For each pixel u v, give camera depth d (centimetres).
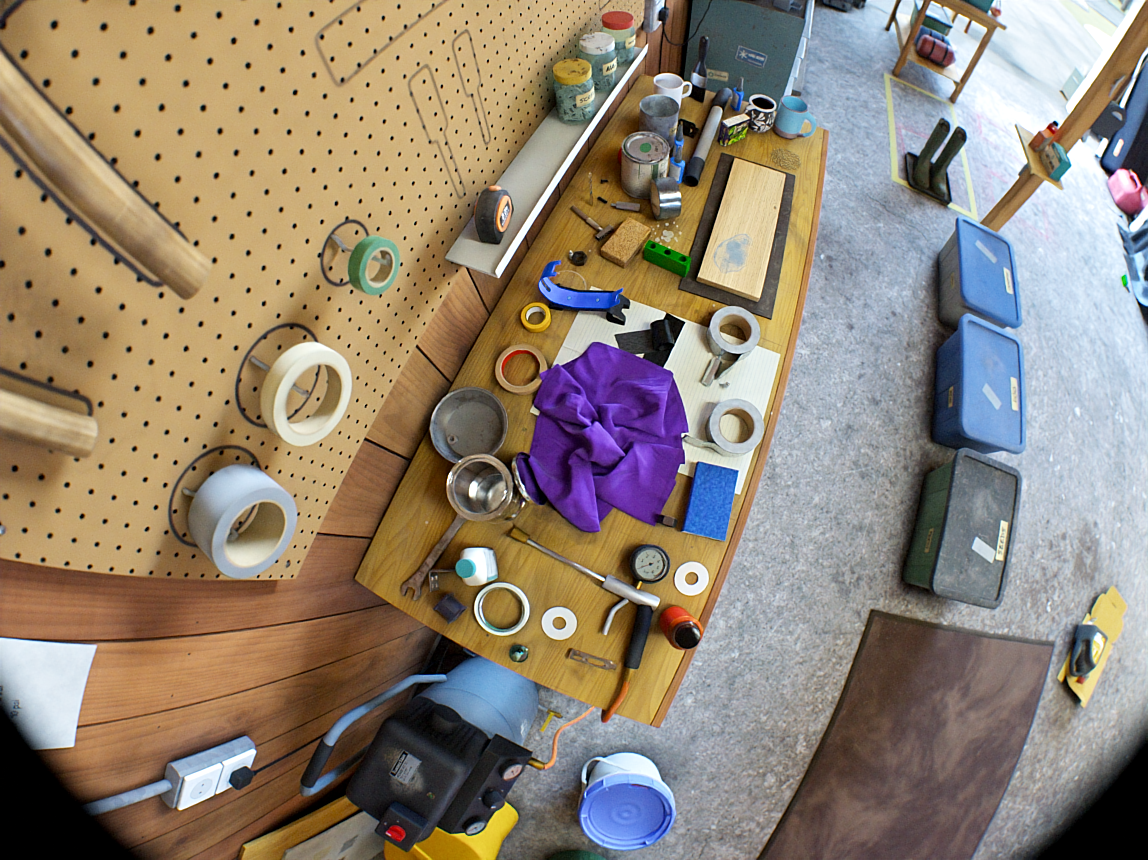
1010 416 135.5
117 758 19.2
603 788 93.5
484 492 78.2
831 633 131.9
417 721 65.5
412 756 57.6
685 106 122.8
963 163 235.9
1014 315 155.2
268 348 38.9
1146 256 181.6
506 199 63.6
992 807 74.9
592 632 67.0
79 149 13.5
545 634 67.0
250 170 30.4
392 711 111.1
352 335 51.5
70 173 13.3
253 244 33.5
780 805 100.7
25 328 14.8
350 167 41.6
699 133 117.2
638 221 103.8
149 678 27.3
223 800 36.1
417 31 41.4
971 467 129.1
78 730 15.5
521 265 99.8
